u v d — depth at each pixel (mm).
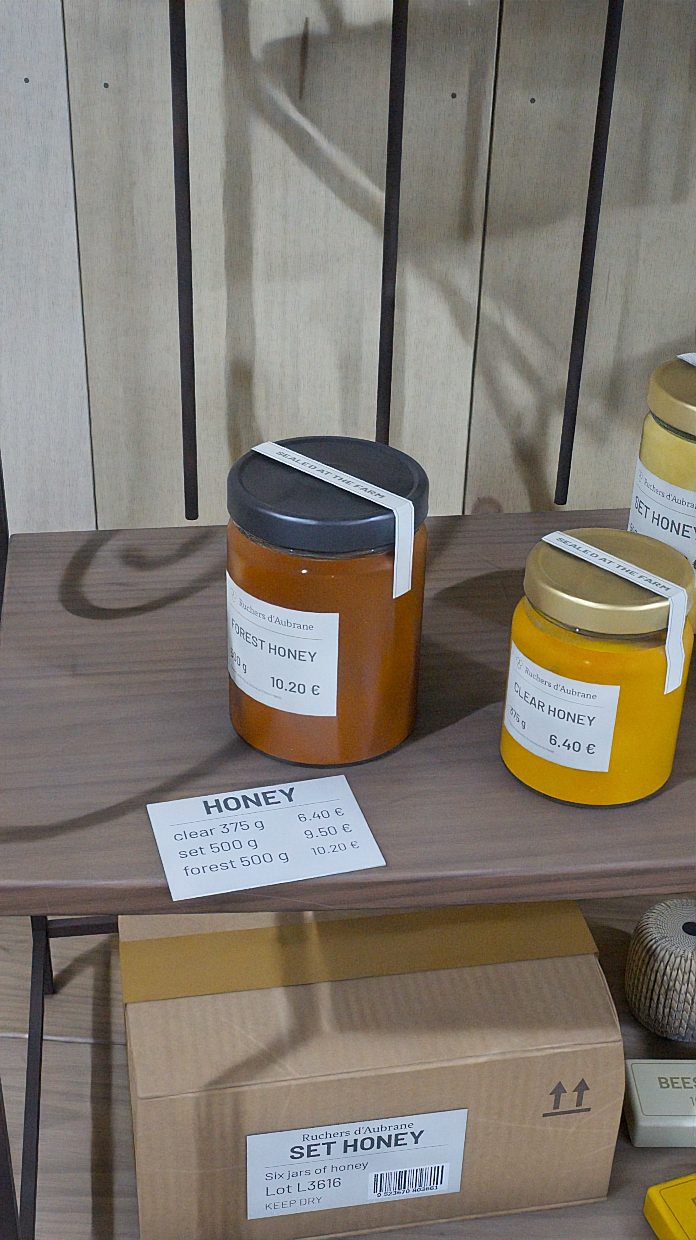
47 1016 993
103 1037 978
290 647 617
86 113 875
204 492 996
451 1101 810
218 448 979
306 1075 784
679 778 649
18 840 602
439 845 606
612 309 913
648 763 622
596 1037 812
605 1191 874
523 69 846
